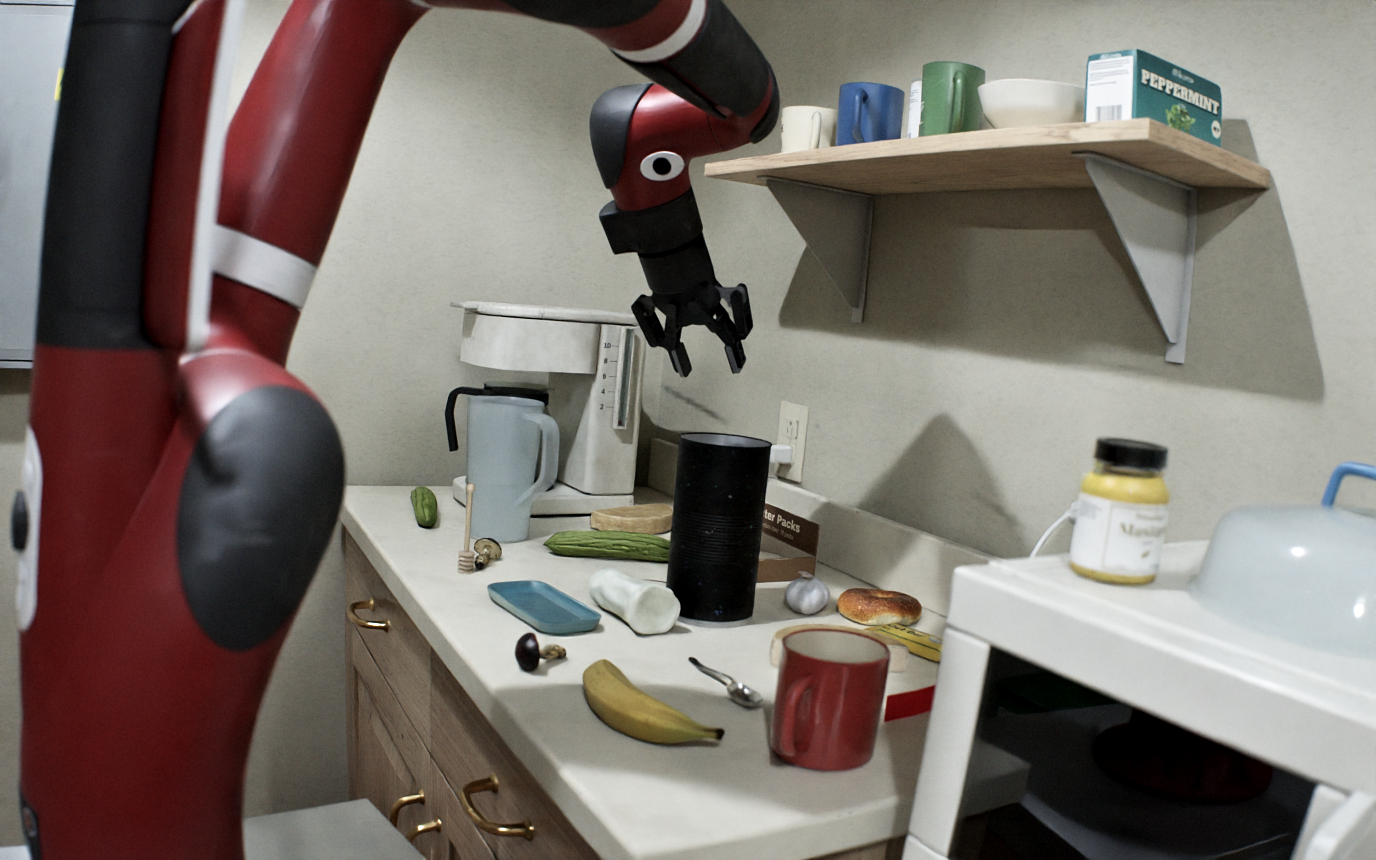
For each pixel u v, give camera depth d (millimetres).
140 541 442
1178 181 918
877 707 771
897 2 1356
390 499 1575
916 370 1327
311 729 1718
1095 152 854
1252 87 870
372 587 1445
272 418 494
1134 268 1016
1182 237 947
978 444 1223
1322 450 815
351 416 1684
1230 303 908
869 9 1412
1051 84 923
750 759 778
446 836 1111
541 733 788
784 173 1282
